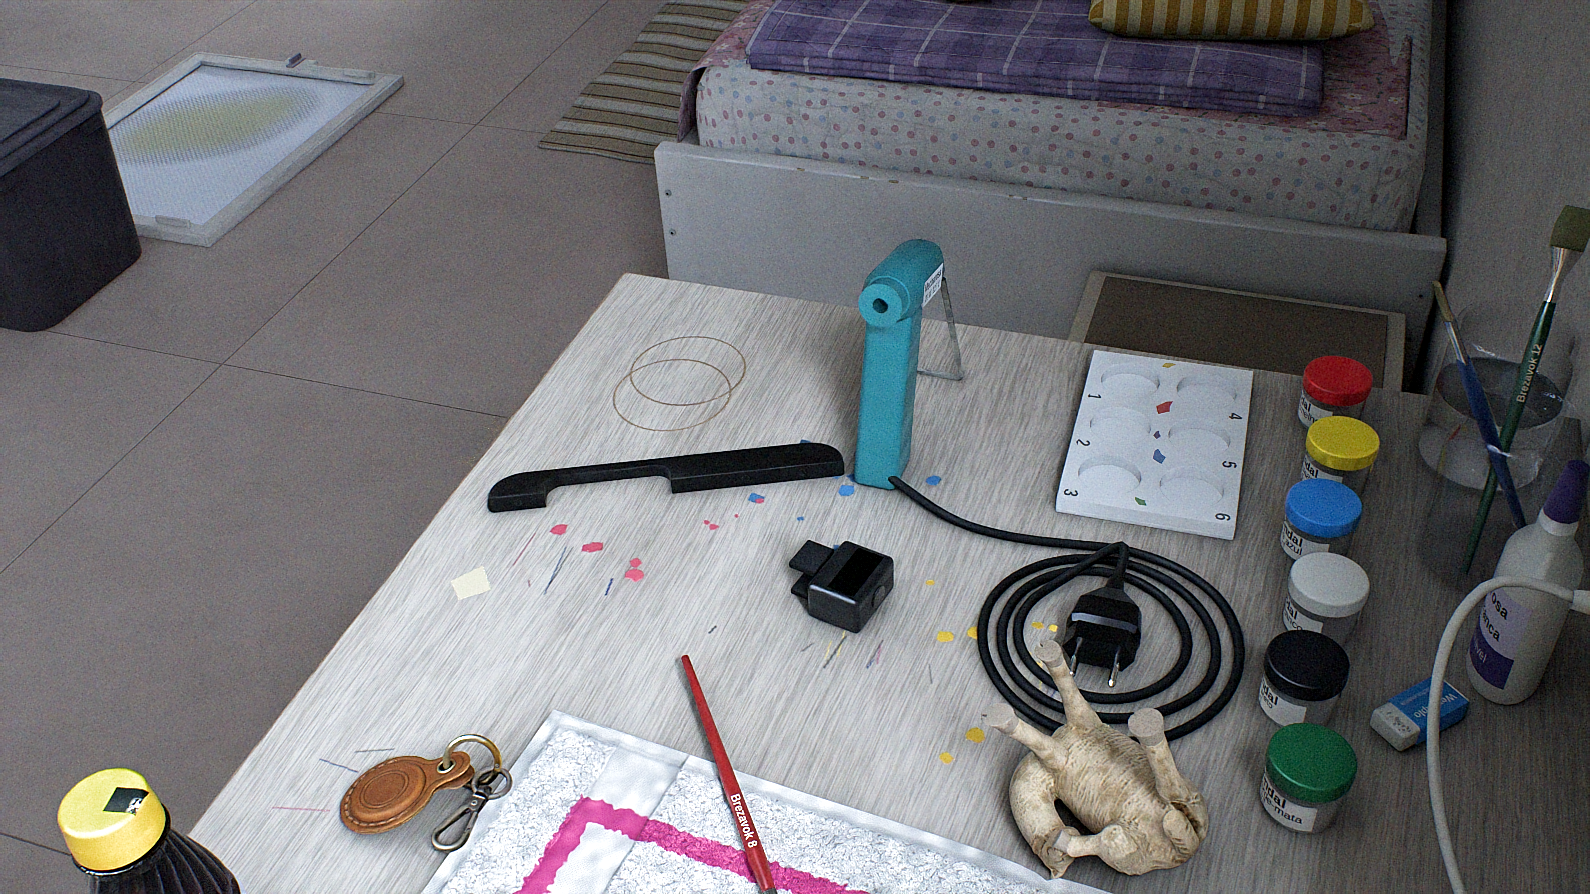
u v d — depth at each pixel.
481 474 0.855
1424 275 1.662
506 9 3.248
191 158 2.761
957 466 0.840
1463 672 0.704
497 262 2.435
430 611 0.770
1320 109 1.713
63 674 1.763
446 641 0.753
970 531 0.797
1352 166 1.653
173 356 2.270
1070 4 1.941
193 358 2.264
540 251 2.455
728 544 0.799
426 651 0.748
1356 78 1.772
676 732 0.700
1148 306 1.715
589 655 0.741
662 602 0.767
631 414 0.892
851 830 0.647
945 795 0.664
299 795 0.682
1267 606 0.744
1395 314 1.686
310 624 1.808
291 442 2.090
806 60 1.836
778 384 0.908
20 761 1.663
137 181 2.701
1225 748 0.677
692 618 0.757
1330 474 0.819
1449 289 1.634
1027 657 0.719
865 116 1.817
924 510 0.812
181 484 2.029
